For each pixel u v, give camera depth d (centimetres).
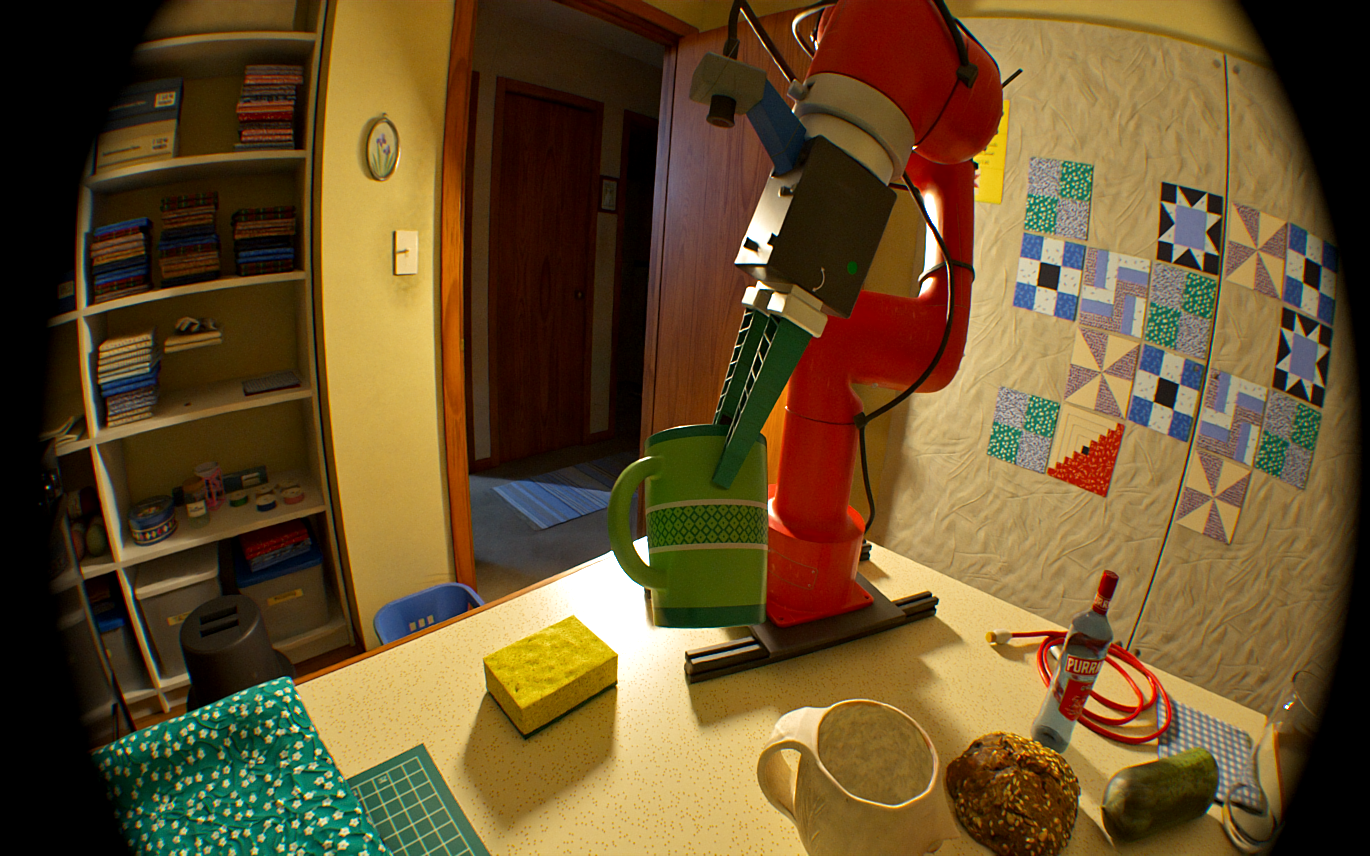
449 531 173.3
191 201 99.8
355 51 110.6
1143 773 29.5
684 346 217.3
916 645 53.8
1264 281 85.5
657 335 233.2
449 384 160.1
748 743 40.8
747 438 30.9
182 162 92.4
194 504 121.0
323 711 36.1
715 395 209.0
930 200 48.7
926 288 48.1
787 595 52.4
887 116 26.0
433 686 41.7
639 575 31.1
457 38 130.1
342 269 126.8
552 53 284.8
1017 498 146.3
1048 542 141.0
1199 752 29.9
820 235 27.7
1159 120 98.2
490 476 318.1
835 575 51.7
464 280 284.2
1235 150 83.9
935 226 47.8
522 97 279.9
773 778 32.5
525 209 303.2
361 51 111.9
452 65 132.0
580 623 47.7
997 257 139.4
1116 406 122.1
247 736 29.2
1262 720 36.9
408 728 37.0
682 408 223.6
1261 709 92.7
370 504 149.1
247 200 136.9
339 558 165.6
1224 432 100.4
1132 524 122.5
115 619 97.2
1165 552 116.0
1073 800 31.0
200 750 26.0
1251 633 96.6
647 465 32.8
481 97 261.3
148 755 22.4
